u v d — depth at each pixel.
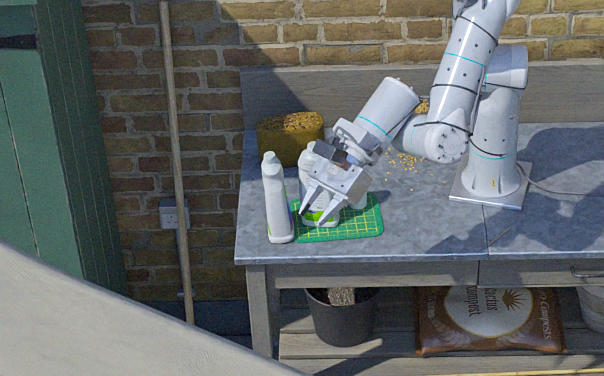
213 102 4.060
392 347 4.237
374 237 3.703
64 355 1.697
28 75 3.375
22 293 1.824
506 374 4.124
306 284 3.766
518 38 3.911
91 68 3.960
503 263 3.705
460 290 4.296
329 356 4.232
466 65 3.183
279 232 3.675
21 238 3.709
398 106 3.241
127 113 4.093
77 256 3.747
